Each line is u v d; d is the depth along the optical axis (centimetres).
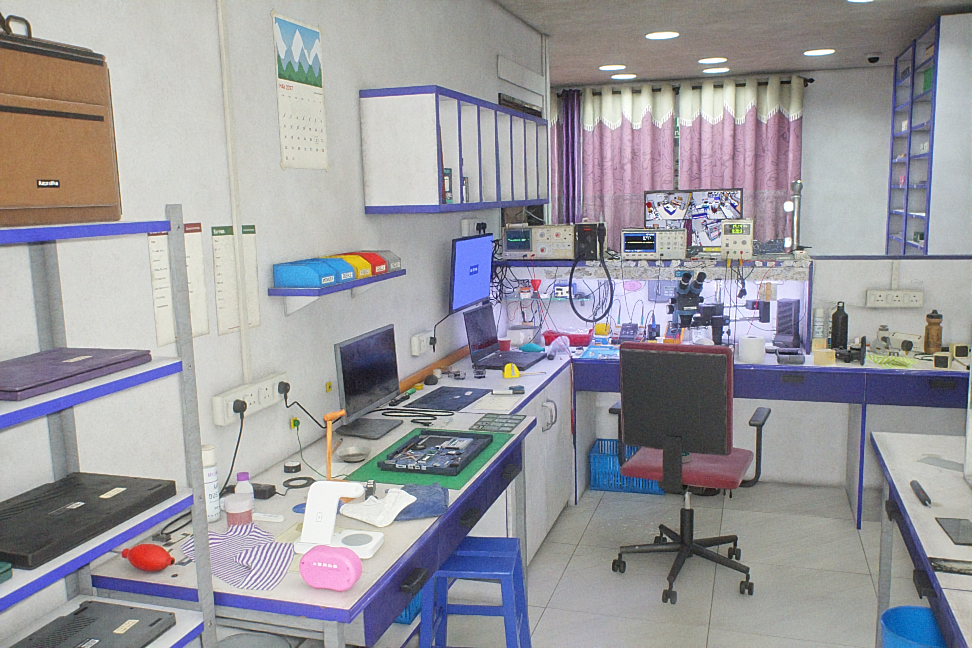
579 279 436.9
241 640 222.9
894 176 690.6
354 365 280.4
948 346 418.2
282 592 175.7
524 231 440.1
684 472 325.5
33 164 141.3
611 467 480.3
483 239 422.5
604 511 419.1
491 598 327.9
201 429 226.2
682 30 563.0
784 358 386.4
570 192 839.7
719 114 797.2
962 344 390.3
